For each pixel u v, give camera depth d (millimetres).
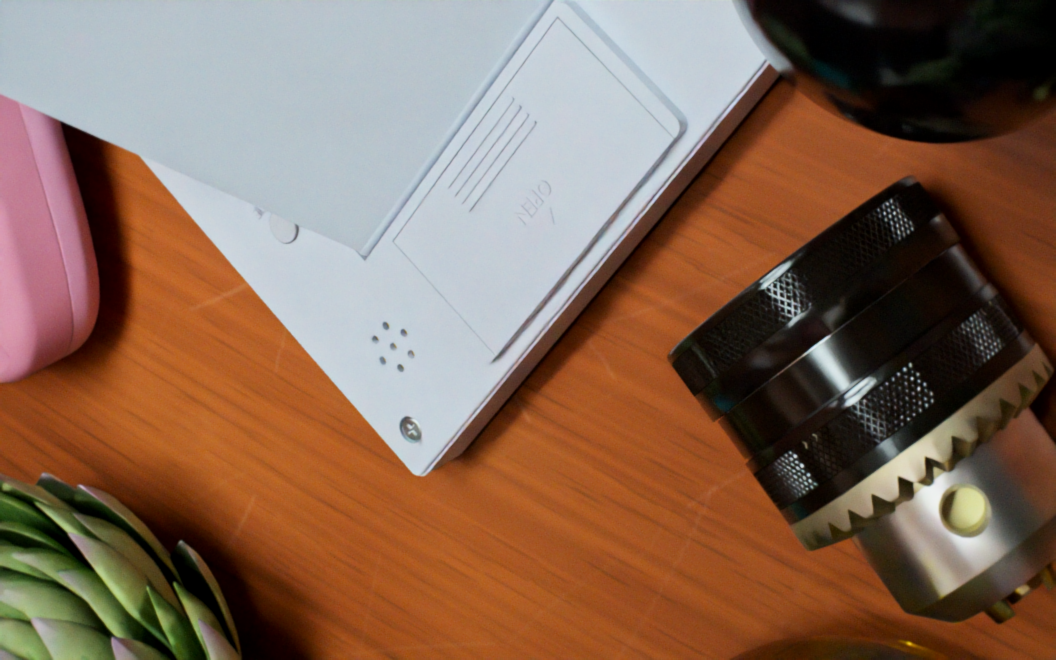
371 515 394
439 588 389
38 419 445
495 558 379
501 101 324
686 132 310
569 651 375
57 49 325
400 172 342
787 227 322
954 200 304
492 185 330
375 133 336
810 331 274
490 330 340
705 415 342
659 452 350
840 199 315
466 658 391
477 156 330
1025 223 298
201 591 418
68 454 443
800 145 316
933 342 273
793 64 214
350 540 399
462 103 332
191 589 420
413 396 357
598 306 348
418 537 389
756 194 324
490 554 379
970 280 283
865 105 213
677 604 358
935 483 277
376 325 357
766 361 277
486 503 376
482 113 327
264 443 405
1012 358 278
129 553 382
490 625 385
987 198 301
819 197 317
